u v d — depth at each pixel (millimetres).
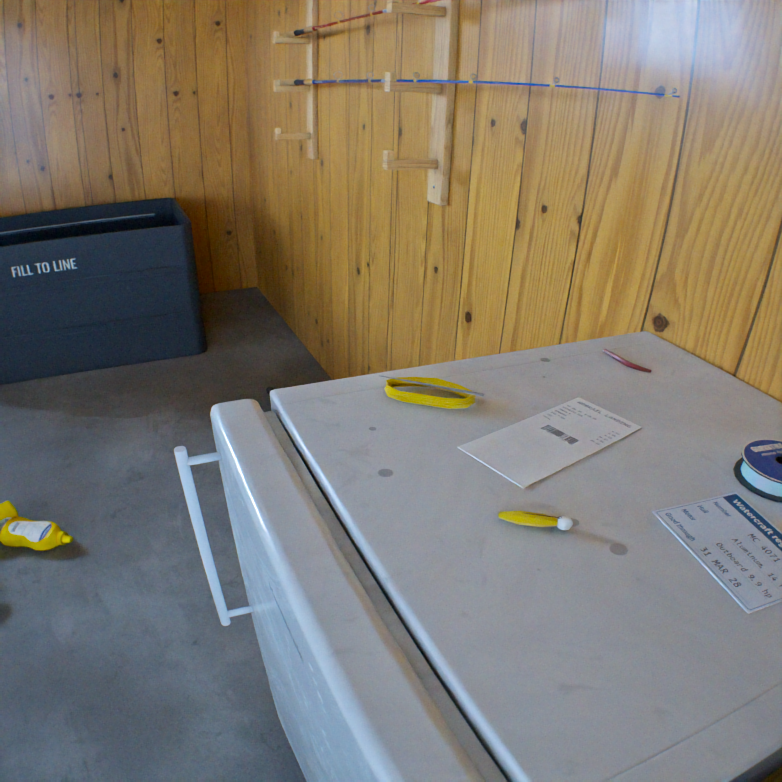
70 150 2569
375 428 596
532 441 579
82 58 2353
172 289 2338
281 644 550
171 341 2454
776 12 514
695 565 428
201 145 2800
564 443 576
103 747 978
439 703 341
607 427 604
